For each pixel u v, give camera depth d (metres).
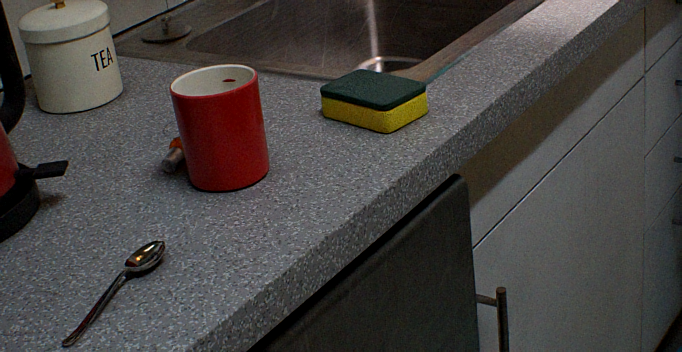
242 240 0.858
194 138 0.921
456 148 1.005
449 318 1.053
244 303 0.772
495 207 1.192
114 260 0.853
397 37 1.683
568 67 1.201
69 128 1.133
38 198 0.963
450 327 1.058
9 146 0.941
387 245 0.936
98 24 1.152
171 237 0.877
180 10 1.498
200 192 0.948
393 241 0.942
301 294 0.830
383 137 1.009
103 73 1.173
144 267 0.817
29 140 1.116
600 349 1.593
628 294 1.664
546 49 1.173
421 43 1.660
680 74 1.707
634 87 1.524
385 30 1.686
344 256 0.873
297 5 1.541
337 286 0.882
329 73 1.179
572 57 1.207
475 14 1.583
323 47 1.603
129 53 1.335
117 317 0.773
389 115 1.006
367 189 0.913
